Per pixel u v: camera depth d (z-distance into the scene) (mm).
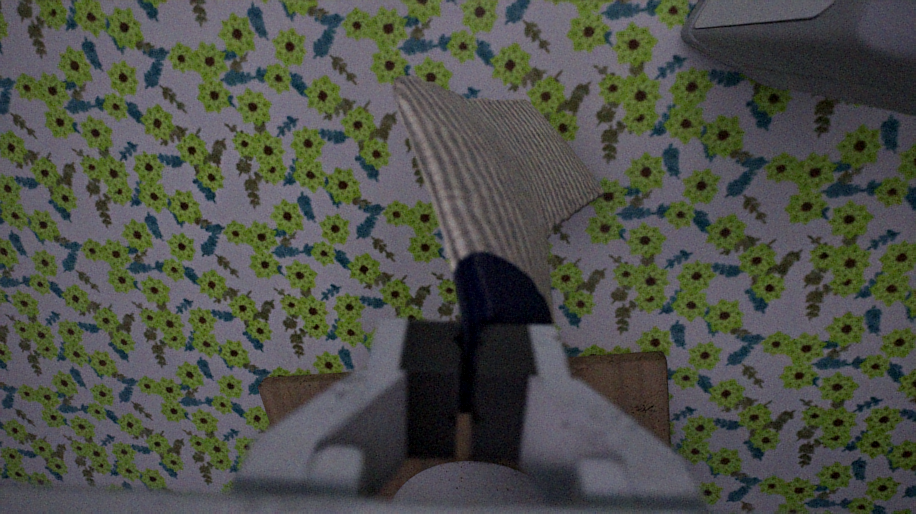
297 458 65
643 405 368
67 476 486
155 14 334
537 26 308
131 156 369
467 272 102
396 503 52
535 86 319
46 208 392
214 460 455
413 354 88
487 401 86
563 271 357
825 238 327
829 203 320
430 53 321
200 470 462
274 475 63
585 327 368
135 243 393
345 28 322
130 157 370
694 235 337
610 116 320
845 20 132
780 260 335
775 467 386
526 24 308
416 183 349
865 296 336
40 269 412
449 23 314
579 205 242
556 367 86
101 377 441
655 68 307
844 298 338
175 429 449
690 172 324
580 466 67
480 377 85
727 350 360
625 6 299
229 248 384
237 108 348
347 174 353
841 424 368
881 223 320
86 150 372
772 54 198
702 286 348
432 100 162
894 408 359
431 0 311
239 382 423
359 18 319
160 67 345
